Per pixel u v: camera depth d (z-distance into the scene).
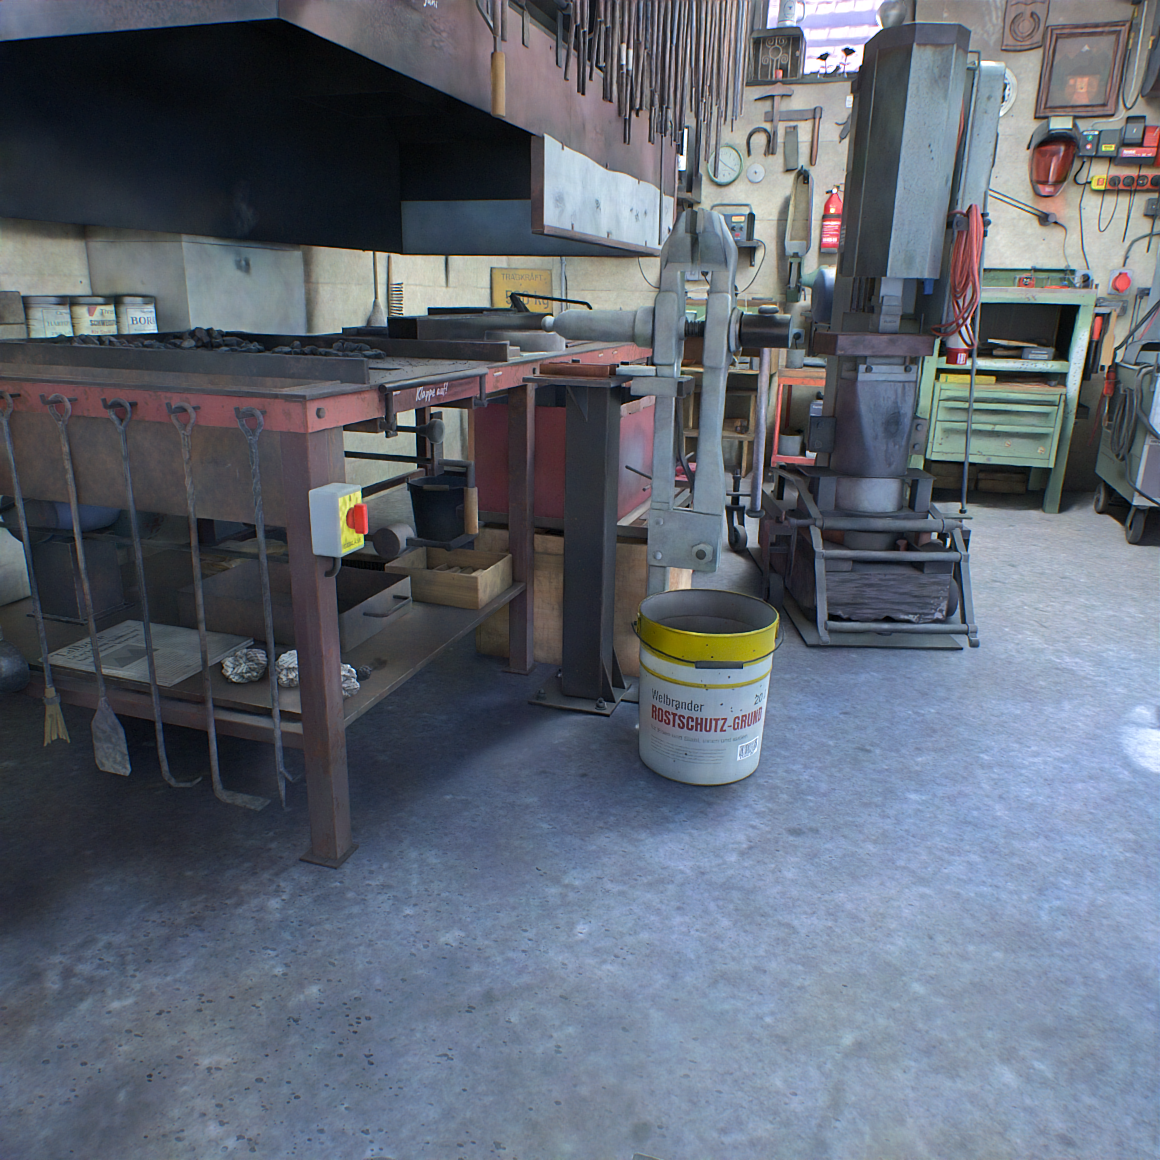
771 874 1.544
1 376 1.472
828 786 1.827
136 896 1.455
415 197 3.506
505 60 1.796
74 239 2.569
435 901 1.458
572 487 2.032
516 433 2.163
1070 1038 1.213
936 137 2.338
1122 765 1.935
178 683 1.651
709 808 1.739
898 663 2.454
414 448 4.581
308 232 3.006
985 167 2.443
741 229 4.782
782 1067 1.157
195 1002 1.242
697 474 1.972
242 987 1.271
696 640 1.716
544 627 2.375
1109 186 4.324
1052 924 1.435
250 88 2.671
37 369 1.659
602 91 2.360
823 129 4.679
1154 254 4.380
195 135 2.488
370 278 4.026
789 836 1.654
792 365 4.381
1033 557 3.505
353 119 3.174
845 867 1.568
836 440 2.685
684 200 4.803
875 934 1.404
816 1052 1.182
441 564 2.284
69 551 1.884
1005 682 2.345
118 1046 1.168
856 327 2.738
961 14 4.359
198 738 1.967
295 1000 1.250
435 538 3.435
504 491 2.289
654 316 1.888
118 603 2.021
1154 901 1.495
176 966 1.307
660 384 1.929
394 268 4.207
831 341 2.541
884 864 1.578
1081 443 4.704
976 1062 1.171
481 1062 1.155
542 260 5.330
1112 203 4.377
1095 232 4.431
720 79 2.620
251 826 1.650
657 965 1.329
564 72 2.096
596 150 2.367
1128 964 1.351
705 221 1.775
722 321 1.846
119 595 2.021
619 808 1.733
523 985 1.285
